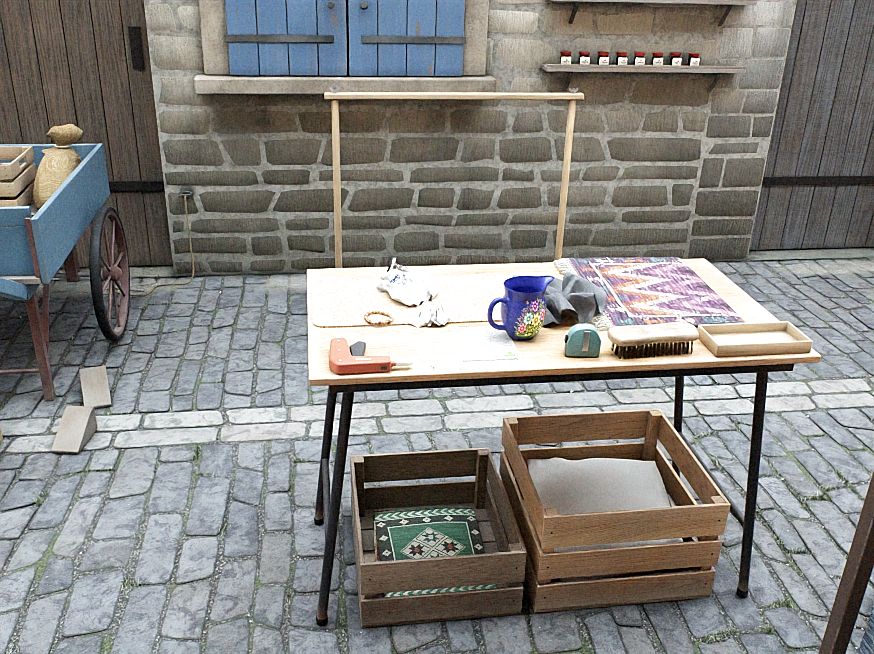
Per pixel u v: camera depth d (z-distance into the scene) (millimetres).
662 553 2103
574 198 4205
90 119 3848
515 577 2067
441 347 1816
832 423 3010
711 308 2020
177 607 2118
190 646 2005
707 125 4144
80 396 3044
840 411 3087
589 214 4255
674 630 2093
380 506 2473
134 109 3856
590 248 4338
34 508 2462
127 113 3860
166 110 3752
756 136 4205
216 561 2283
